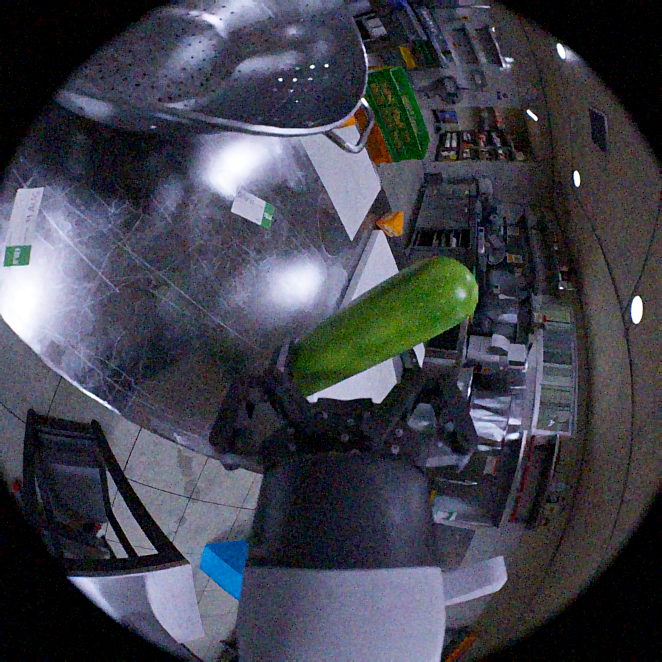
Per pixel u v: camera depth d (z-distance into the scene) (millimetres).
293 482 83
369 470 83
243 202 223
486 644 596
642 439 586
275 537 65
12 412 329
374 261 428
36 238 78
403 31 791
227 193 207
